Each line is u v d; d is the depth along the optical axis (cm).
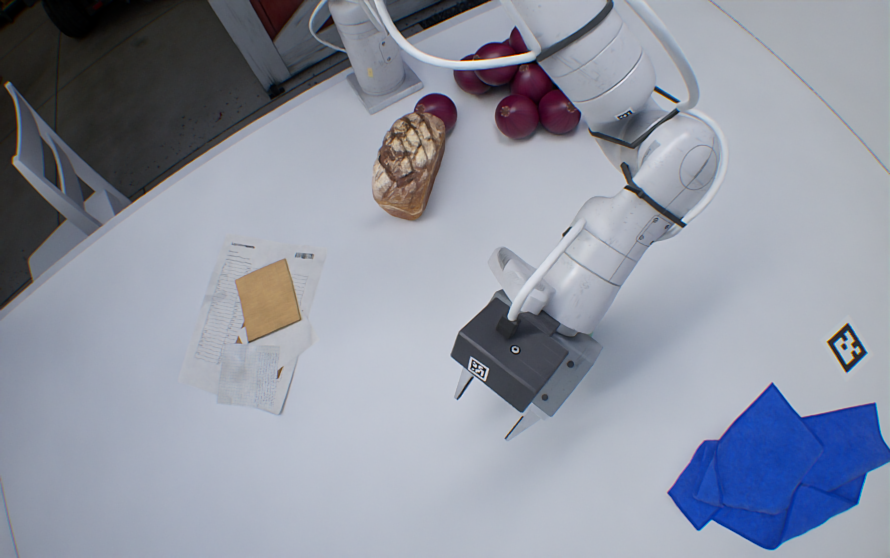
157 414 67.1
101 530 61.2
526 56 28.6
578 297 37.3
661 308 62.8
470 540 55.7
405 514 57.9
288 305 69.6
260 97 195.0
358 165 77.8
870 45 55.3
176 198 81.8
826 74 67.3
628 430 57.9
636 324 62.6
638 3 16.2
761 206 65.8
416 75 81.4
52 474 65.6
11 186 210.4
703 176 31.7
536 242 68.7
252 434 64.2
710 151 30.8
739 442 53.7
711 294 62.4
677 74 76.7
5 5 291.2
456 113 73.9
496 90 79.8
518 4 27.5
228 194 79.9
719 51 77.7
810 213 64.2
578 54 27.7
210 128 193.3
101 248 80.8
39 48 266.3
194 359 69.5
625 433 57.8
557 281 38.1
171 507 61.5
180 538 59.7
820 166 66.7
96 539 60.7
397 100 81.5
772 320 59.6
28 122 86.0
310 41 182.6
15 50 278.2
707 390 58.0
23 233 194.0
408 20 199.7
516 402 29.5
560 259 38.4
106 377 70.7
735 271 63.0
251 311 70.2
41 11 295.1
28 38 279.9
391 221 73.1
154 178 188.5
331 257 72.4
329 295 70.2
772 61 75.7
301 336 68.2
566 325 38.3
